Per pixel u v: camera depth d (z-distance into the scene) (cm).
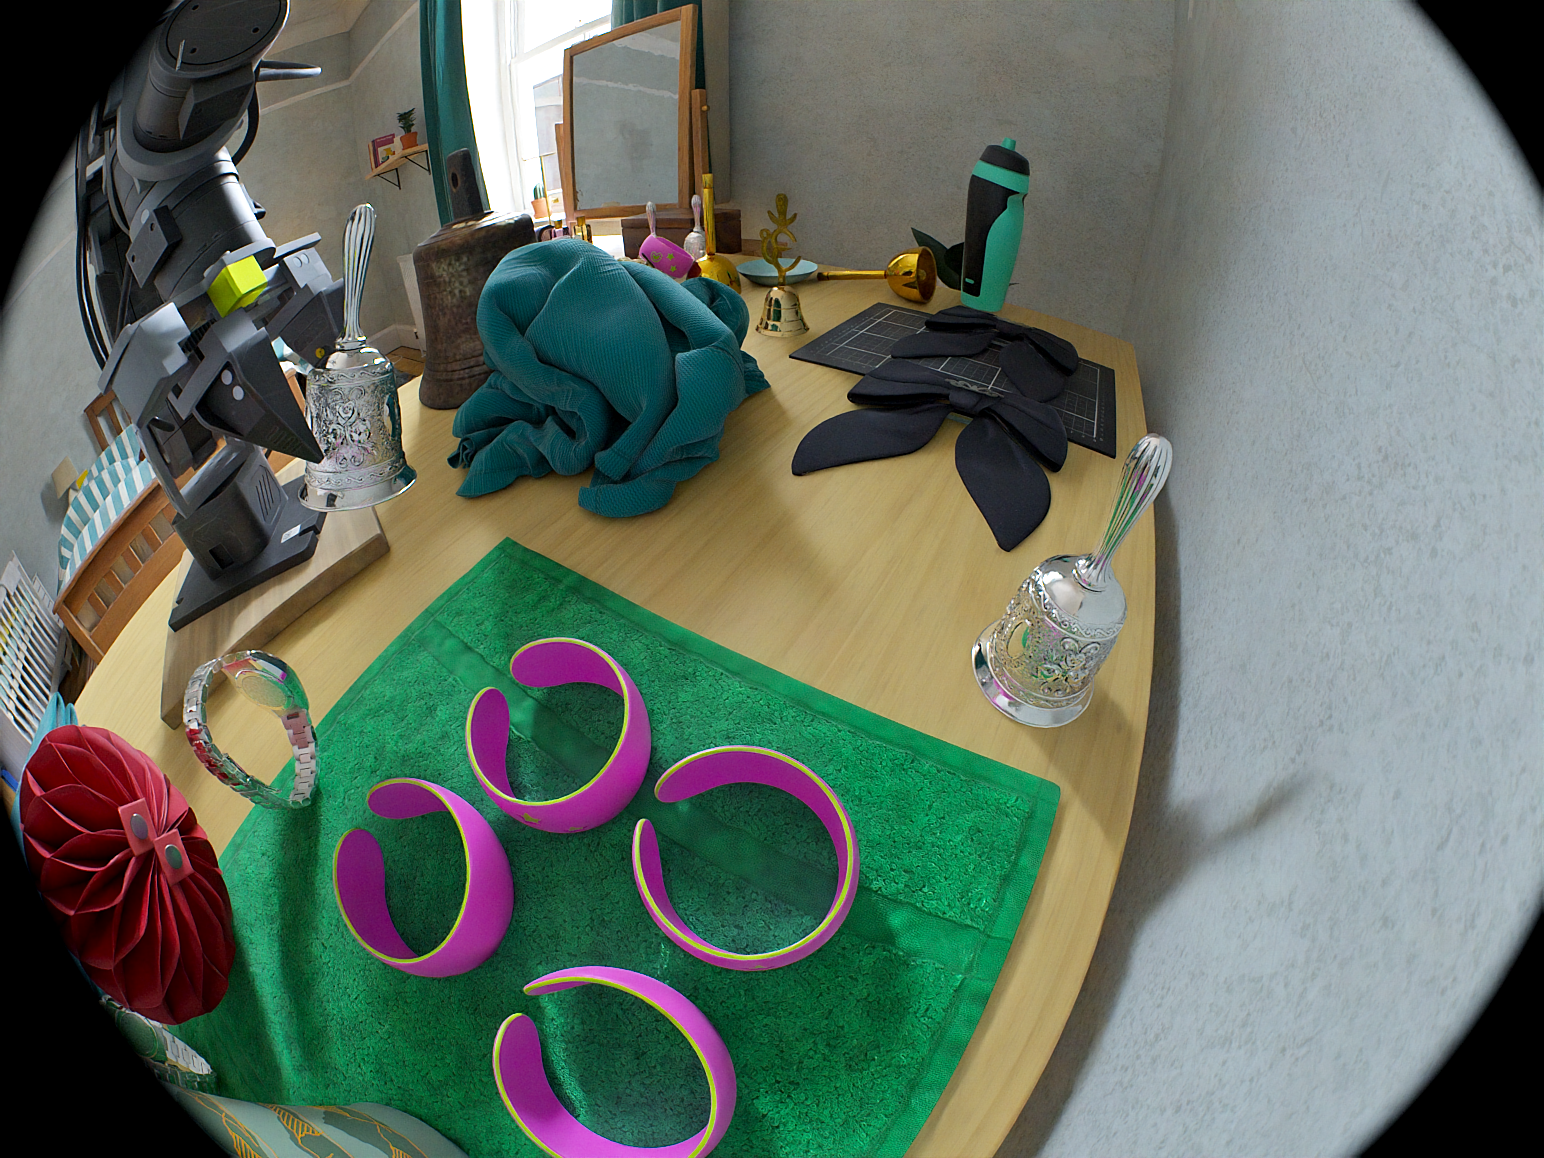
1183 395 38.0
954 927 13.5
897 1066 10.0
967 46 68.4
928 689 21.0
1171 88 51.5
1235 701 16.0
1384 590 8.2
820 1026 11.2
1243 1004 6.0
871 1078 9.7
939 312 52.1
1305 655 12.0
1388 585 8.1
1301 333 15.9
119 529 58.9
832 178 106.3
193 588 19.6
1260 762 12.3
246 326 9.4
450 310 36.4
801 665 21.9
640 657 21.5
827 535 27.9
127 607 64.6
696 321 28.8
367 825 14.2
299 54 89.1
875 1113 8.7
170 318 5.5
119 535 59.1
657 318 28.2
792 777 16.6
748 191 118.8
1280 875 8.2
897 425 35.0
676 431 27.5
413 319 267.2
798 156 105.8
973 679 21.3
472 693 19.6
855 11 71.5
